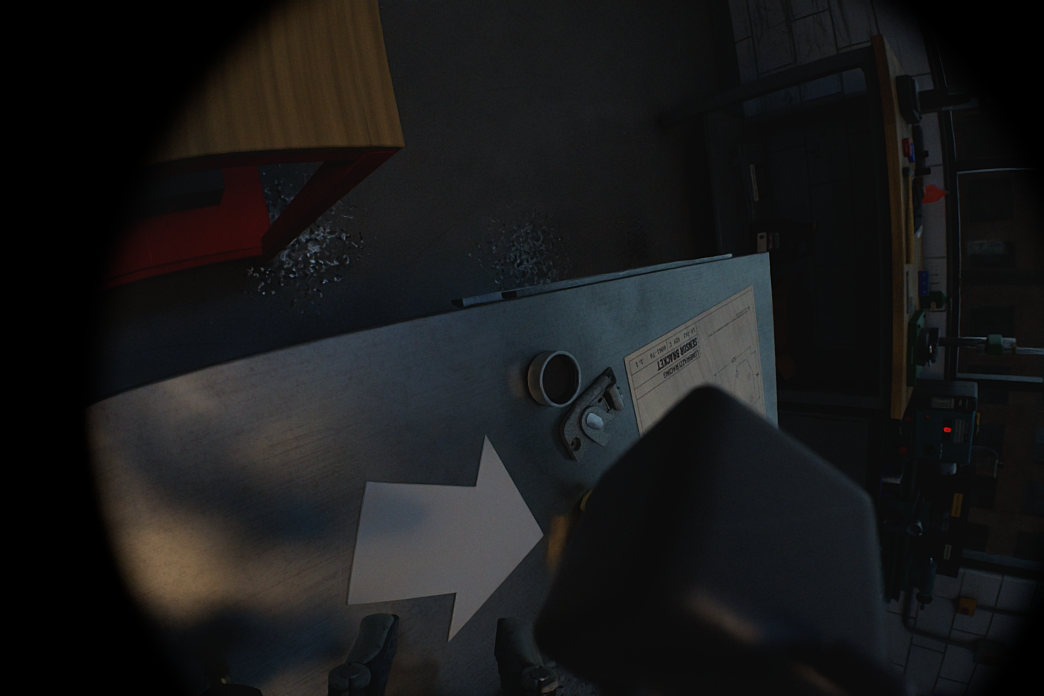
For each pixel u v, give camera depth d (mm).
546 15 1333
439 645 269
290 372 201
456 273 1192
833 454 1850
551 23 1351
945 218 1729
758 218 1948
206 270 783
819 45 1829
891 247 1356
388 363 236
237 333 835
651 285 404
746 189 1884
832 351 2246
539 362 299
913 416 1681
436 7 1064
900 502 1809
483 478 284
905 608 2318
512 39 1250
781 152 2117
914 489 1892
